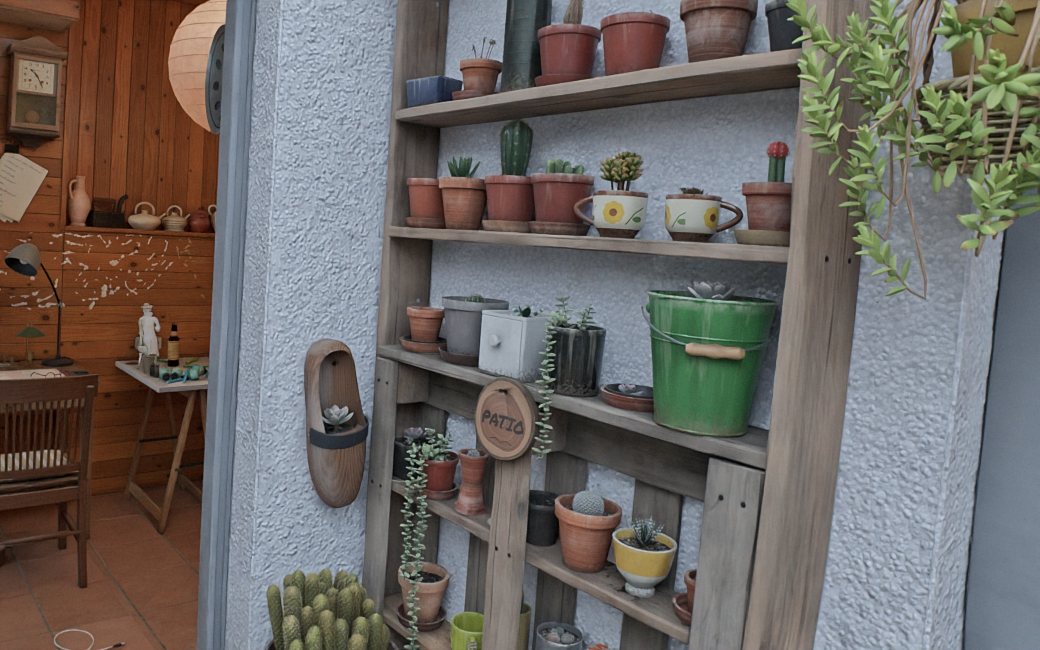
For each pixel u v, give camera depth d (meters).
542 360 1.102
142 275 4.141
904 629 0.777
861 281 0.822
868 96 0.702
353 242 1.376
